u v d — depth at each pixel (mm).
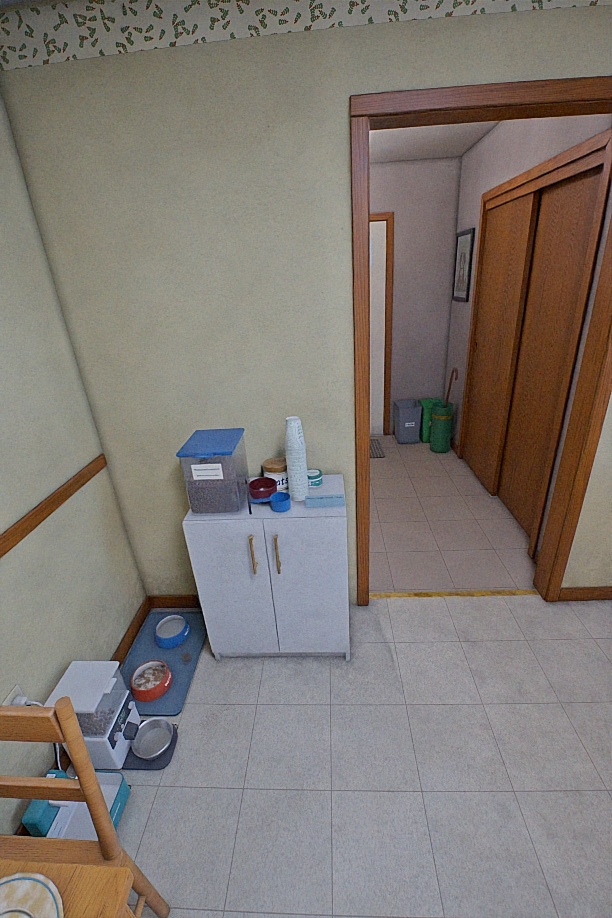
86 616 1624
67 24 1182
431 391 4048
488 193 2701
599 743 1404
